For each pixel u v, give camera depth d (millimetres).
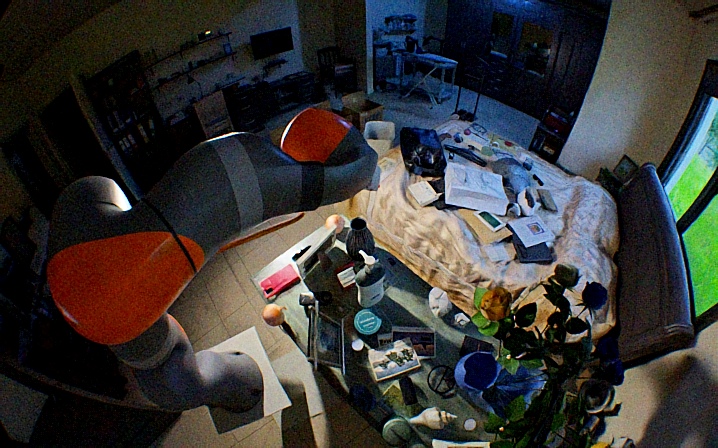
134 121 1912
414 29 4597
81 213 103
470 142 1973
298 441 945
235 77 2762
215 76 2703
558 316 410
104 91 1365
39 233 676
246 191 241
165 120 2471
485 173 1510
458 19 3594
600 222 1194
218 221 217
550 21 2340
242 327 1419
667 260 532
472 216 1393
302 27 3161
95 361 691
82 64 909
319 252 818
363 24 3132
